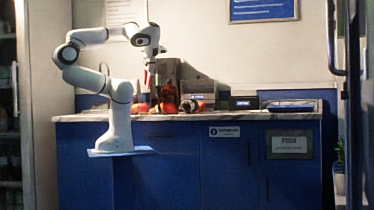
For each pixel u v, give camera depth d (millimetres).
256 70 3346
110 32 2708
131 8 3540
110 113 2641
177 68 3360
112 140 2610
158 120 2920
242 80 3372
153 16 3507
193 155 2897
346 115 1873
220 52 3401
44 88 3266
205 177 2885
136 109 3094
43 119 3247
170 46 3486
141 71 3545
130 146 2643
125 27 2737
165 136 2901
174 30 3474
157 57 3512
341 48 3015
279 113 2783
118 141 2601
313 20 3242
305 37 3259
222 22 3389
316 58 3247
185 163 2911
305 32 3257
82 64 3655
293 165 2760
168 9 3478
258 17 3323
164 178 2946
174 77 3341
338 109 3033
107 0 3582
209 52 3419
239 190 2839
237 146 2832
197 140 2888
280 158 2783
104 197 3046
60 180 3115
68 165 3097
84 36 2544
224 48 3393
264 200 2806
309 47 3255
